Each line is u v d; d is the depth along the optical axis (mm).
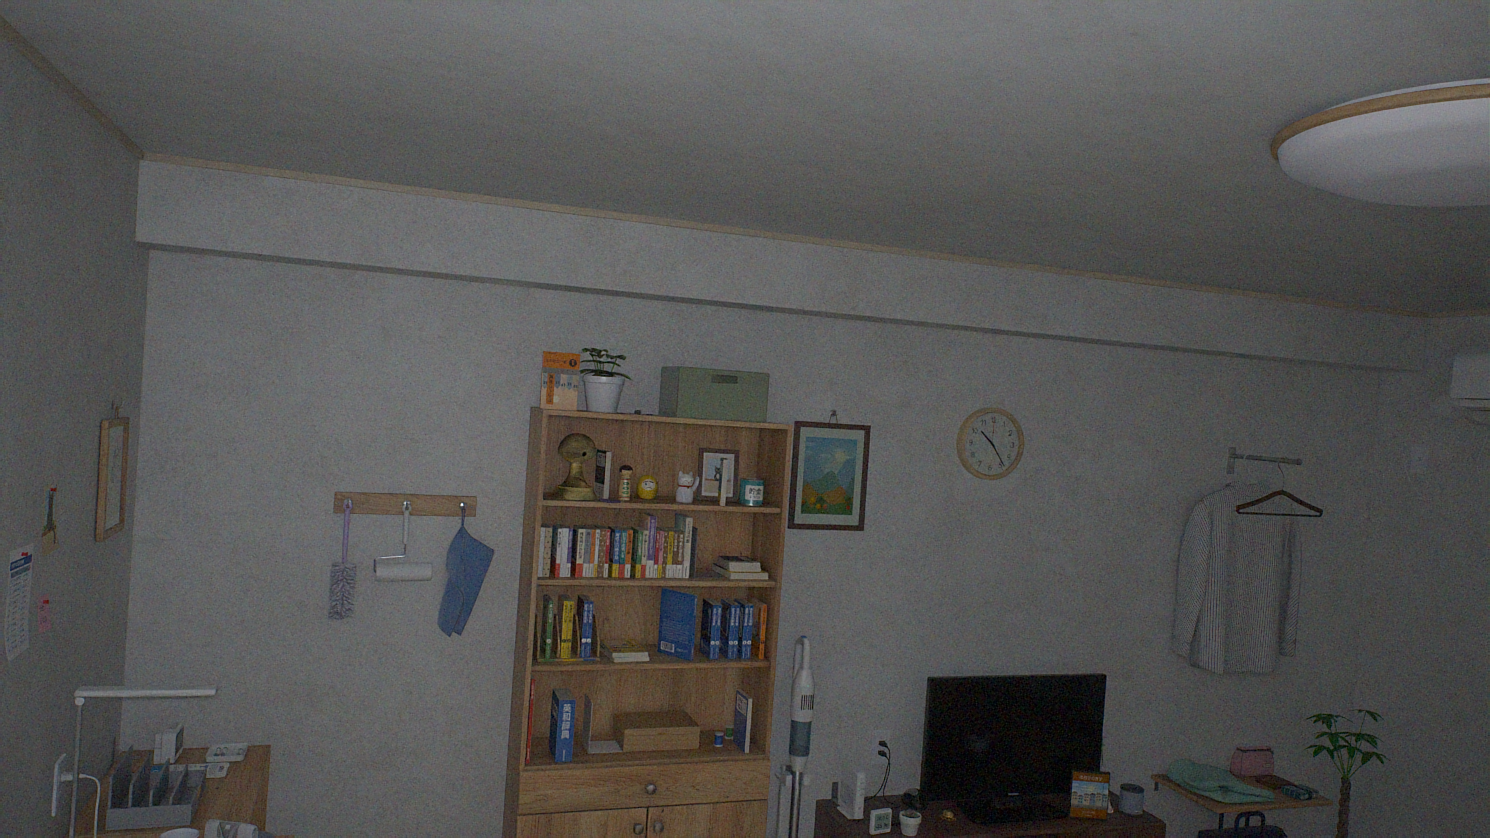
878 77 1788
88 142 2400
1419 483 4439
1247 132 1969
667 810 3351
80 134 2335
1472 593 4205
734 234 3450
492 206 3198
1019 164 2331
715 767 3398
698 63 1780
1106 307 3932
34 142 2039
